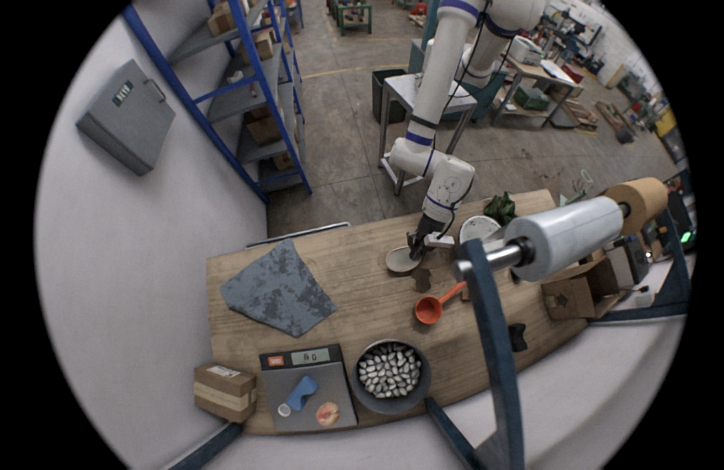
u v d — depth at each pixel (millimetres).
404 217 762
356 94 2271
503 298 660
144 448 205
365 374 573
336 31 3113
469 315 645
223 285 674
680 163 2455
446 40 388
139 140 399
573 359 452
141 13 271
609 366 300
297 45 2904
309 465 352
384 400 533
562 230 195
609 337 418
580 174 1961
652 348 214
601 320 523
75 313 192
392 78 1056
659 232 654
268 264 704
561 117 2251
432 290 676
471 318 641
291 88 1523
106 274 311
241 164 1266
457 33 368
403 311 655
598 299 507
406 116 2131
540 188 1850
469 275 207
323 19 3482
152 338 417
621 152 2270
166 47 484
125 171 403
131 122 355
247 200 1390
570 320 613
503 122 2176
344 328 638
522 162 1960
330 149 1963
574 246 193
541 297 654
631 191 229
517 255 212
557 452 179
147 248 486
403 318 647
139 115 383
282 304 656
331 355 579
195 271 725
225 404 445
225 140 1128
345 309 658
